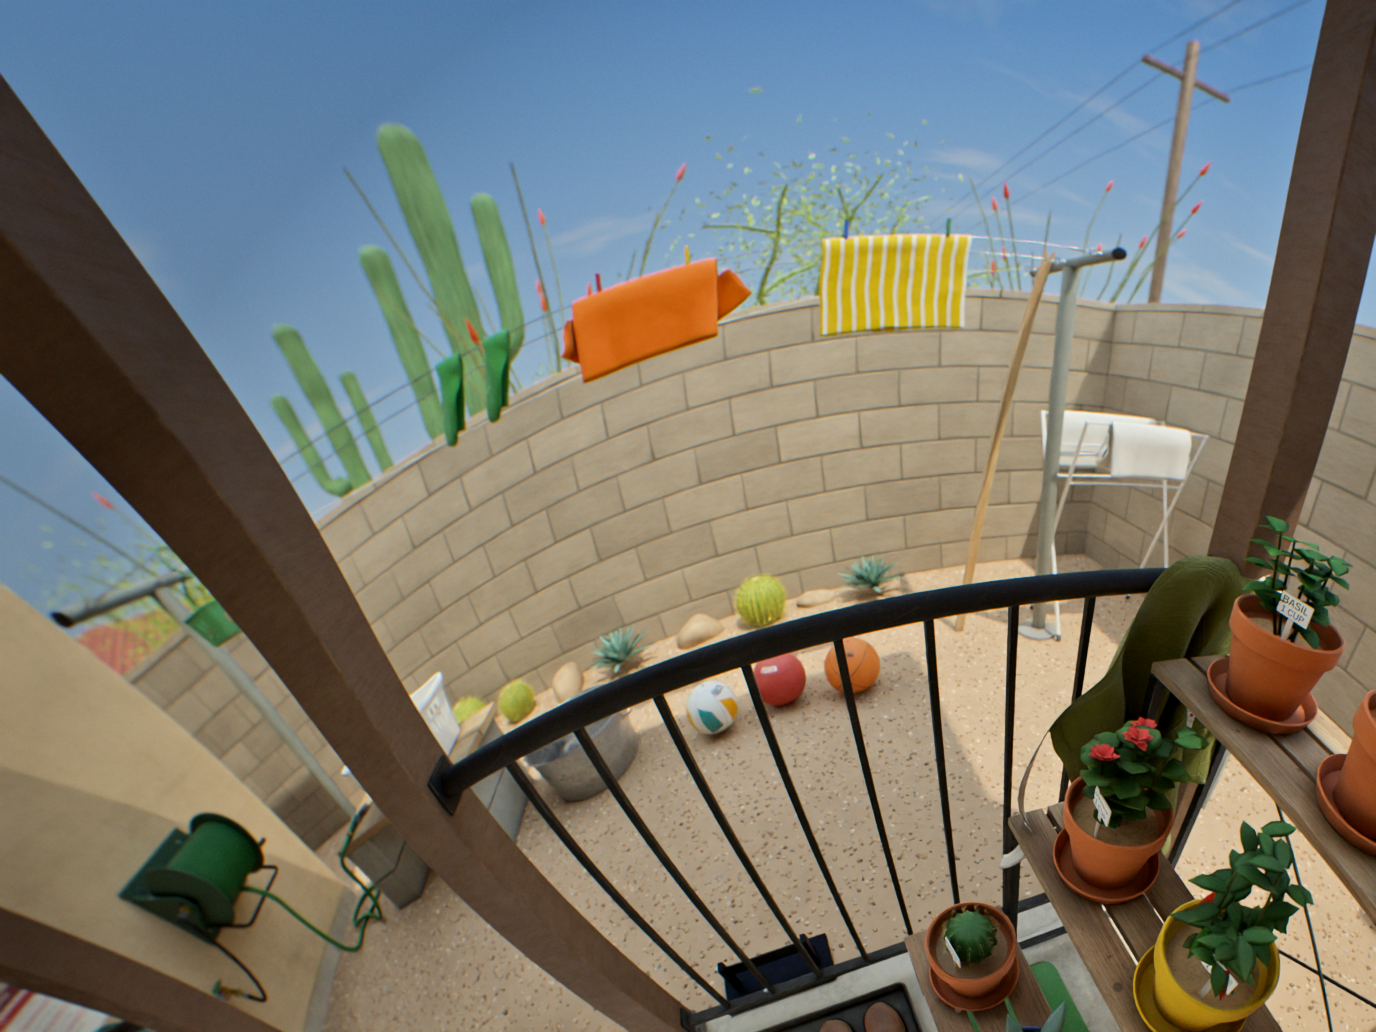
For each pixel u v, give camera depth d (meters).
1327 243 0.234
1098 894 0.785
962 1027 0.916
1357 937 1.421
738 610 2.085
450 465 0.694
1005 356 1.741
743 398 1.410
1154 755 0.641
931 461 2.102
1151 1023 0.673
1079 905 0.776
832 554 2.289
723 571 2.056
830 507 2.077
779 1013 1.144
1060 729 0.762
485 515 1.013
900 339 1.490
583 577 1.622
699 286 0.484
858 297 0.726
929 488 2.223
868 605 0.535
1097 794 0.665
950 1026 0.915
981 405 1.936
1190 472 1.762
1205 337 1.370
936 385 1.763
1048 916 1.372
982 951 0.835
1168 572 0.660
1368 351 0.894
